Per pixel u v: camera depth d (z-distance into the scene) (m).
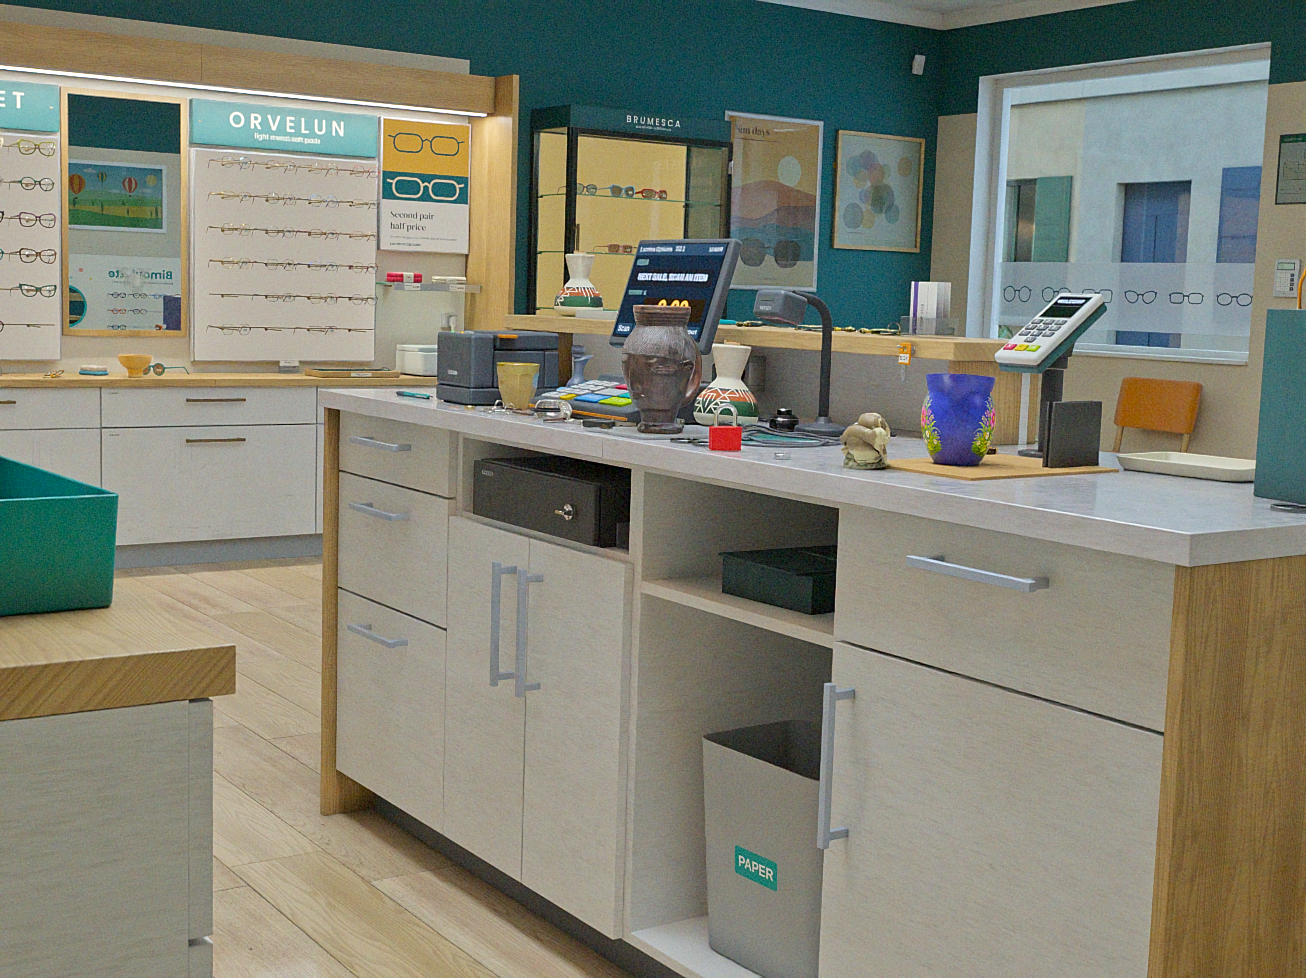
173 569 6.529
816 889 2.400
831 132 8.738
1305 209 7.316
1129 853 1.809
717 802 2.563
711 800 2.575
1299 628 1.817
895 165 9.013
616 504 2.703
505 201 7.257
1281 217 7.417
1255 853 1.818
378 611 3.366
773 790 2.450
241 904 3.057
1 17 6.352
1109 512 1.832
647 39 8.022
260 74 6.685
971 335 9.074
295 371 7.096
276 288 7.032
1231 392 7.667
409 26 7.311
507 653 2.933
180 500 6.558
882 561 2.118
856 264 8.939
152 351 6.813
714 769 2.562
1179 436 7.916
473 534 3.020
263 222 6.967
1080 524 1.801
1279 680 1.807
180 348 6.878
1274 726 1.811
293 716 4.386
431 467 3.147
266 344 7.035
